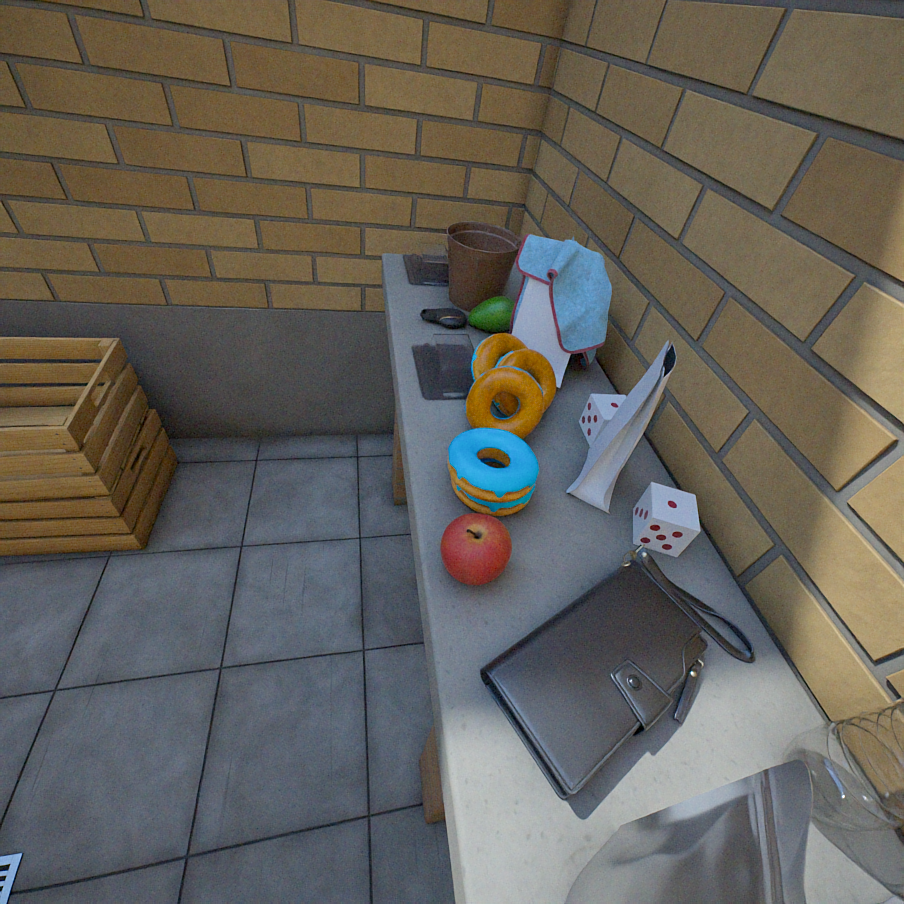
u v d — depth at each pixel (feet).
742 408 1.556
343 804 2.697
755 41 1.455
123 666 3.027
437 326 2.476
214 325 3.704
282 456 4.523
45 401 3.539
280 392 4.311
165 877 2.380
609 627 1.308
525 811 1.038
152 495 3.745
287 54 2.607
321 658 3.257
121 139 2.742
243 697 3.008
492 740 1.130
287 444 4.644
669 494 1.603
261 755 2.803
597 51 2.402
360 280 3.673
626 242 2.206
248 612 3.404
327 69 2.686
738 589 1.561
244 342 3.866
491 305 2.392
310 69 2.672
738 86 1.527
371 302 3.828
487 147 3.147
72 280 3.253
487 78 2.869
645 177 2.027
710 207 1.664
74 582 3.360
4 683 2.864
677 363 1.871
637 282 2.131
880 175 1.126
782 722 1.266
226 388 4.163
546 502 1.710
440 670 1.231
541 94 2.978
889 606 1.130
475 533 1.319
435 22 2.625
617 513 1.724
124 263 3.241
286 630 3.356
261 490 4.198
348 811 2.678
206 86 2.645
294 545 3.857
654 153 1.975
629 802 1.080
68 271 3.216
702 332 1.737
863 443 1.178
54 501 3.065
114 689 2.929
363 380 4.397
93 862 2.379
